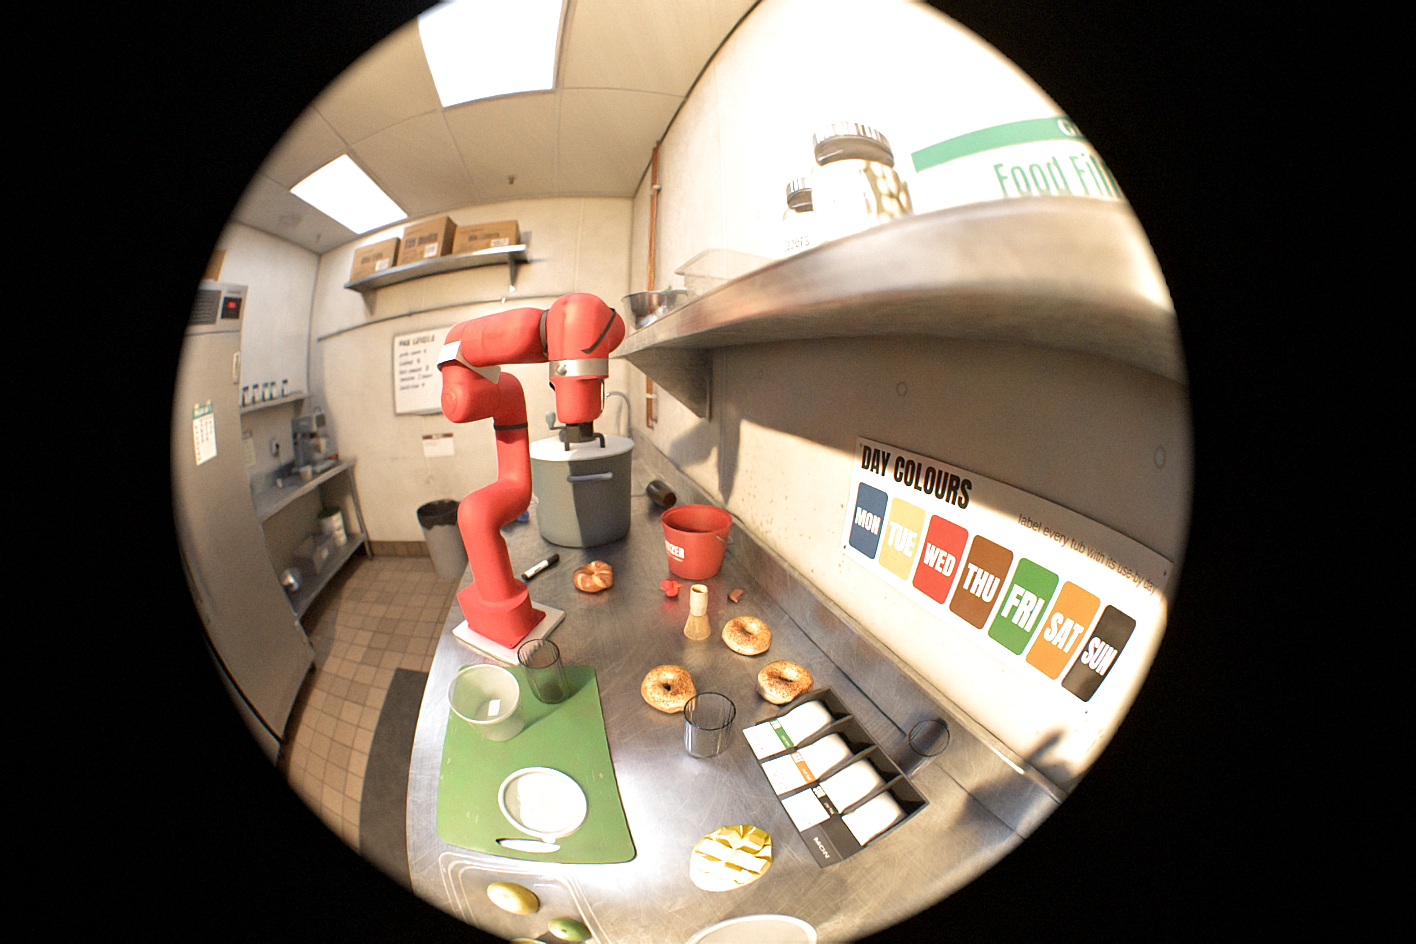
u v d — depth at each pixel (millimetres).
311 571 1213
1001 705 193
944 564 343
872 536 480
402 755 618
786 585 682
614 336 437
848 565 537
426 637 1426
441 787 196
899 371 414
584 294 379
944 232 77
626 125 1199
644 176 1820
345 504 1910
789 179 549
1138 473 74
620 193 2062
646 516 1200
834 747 281
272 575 599
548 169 1558
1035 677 158
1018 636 207
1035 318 132
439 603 1761
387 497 2068
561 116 1022
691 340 769
